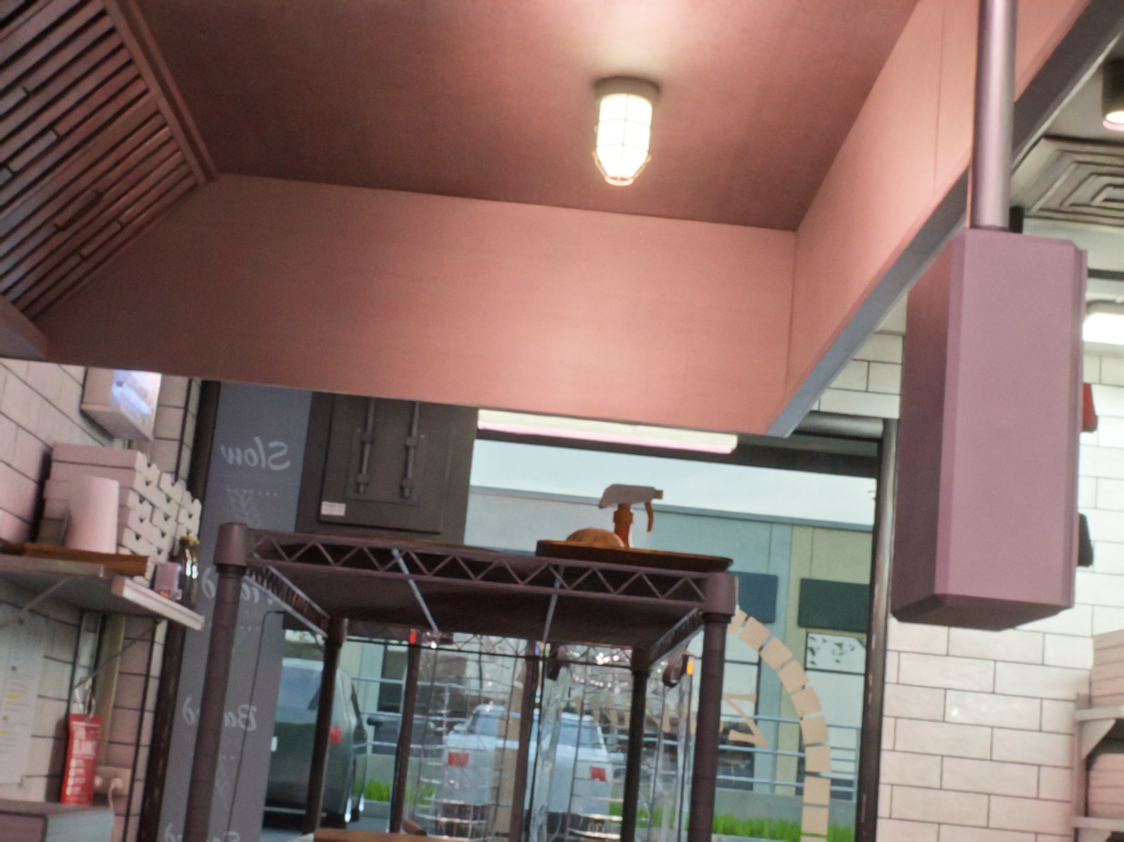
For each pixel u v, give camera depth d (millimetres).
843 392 5589
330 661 2768
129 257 3618
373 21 2838
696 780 1730
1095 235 4527
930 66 2447
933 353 1024
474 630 2758
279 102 3234
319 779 2731
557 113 3154
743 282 3647
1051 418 977
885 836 5307
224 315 3599
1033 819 5330
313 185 3662
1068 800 5346
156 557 4689
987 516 964
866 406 5582
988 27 1084
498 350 3601
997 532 962
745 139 3191
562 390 3588
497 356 3598
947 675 5413
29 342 3444
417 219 3654
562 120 3185
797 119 3073
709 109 3067
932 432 1006
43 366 4259
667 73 2930
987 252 996
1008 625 1028
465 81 3049
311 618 2547
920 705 5392
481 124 3244
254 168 3616
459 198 3666
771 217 3605
